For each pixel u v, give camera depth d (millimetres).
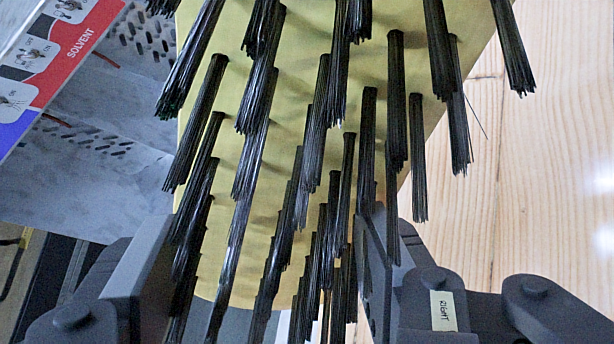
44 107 726
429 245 265
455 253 255
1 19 695
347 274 148
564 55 261
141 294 88
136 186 1063
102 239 899
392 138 76
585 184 233
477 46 98
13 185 856
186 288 115
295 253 158
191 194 94
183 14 91
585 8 264
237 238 90
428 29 73
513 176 253
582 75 252
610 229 221
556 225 234
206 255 157
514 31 70
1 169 864
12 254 1212
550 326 82
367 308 114
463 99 84
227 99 107
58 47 684
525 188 248
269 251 147
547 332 81
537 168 248
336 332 137
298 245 154
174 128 930
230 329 1344
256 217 142
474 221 256
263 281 155
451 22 94
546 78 262
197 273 166
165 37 952
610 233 220
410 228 125
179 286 115
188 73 69
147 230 110
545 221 237
